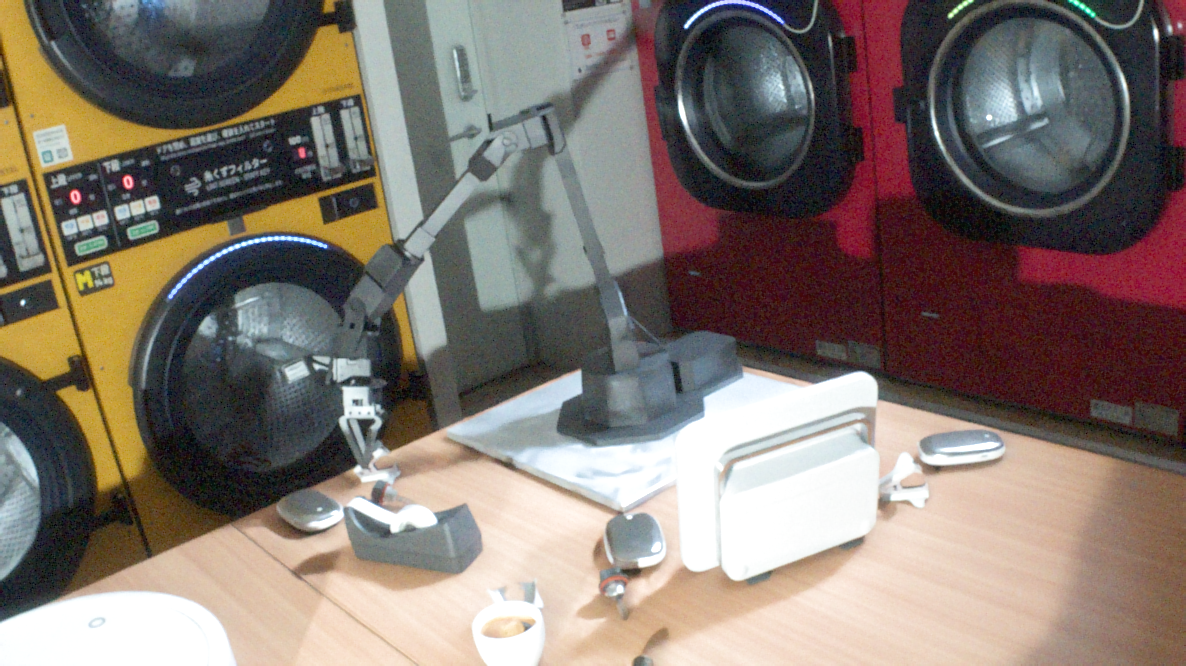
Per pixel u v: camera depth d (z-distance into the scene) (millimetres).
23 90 2110
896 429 1387
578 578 1162
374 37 2626
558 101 3446
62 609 1046
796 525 1098
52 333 2242
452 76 3582
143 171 2308
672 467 1351
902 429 1384
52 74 2143
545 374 3914
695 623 1054
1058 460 1244
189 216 2397
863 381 1118
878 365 3199
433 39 3507
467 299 3784
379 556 1244
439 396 2947
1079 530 1097
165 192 2350
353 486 1453
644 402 1455
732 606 1072
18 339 2194
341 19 2520
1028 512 1148
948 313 2946
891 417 1422
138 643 971
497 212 3803
